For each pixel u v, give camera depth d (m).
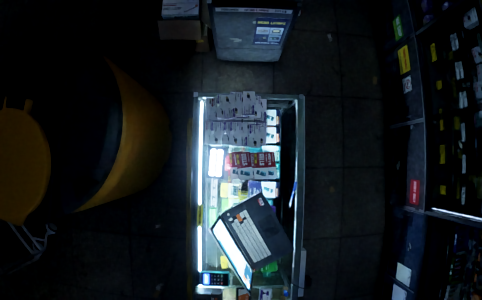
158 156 1.910
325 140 2.258
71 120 1.060
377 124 2.275
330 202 2.218
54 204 1.034
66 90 1.045
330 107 2.280
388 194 2.227
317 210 2.211
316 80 2.297
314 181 2.230
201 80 2.285
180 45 2.148
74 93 1.093
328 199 2.219
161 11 1.686
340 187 2.228
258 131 1.281
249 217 1.272
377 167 2.245
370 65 2.317
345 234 2.197
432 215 1.551
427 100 1.683
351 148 2.255
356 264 2.175
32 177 0.967
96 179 1.125
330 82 2.298
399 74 1.998
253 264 1.254
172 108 2.264
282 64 2.304
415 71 1.769
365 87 2.299
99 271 2.141
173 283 2.147
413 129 1.822
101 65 1.162
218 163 1.312
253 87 2.285
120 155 1.295
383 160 2.250
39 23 2.321
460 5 1.223
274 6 1.373
